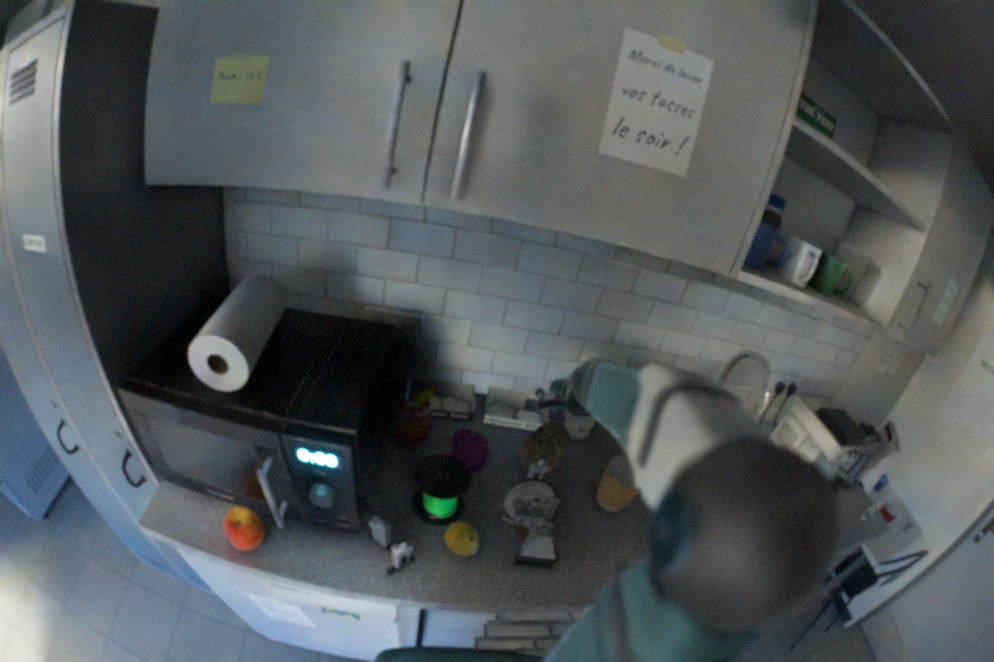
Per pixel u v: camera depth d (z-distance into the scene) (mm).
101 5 166
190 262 659
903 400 1317
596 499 836
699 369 1091
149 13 271
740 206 524
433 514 714
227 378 496
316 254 835
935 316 678
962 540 750
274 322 621
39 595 456
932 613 736
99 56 223
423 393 835
